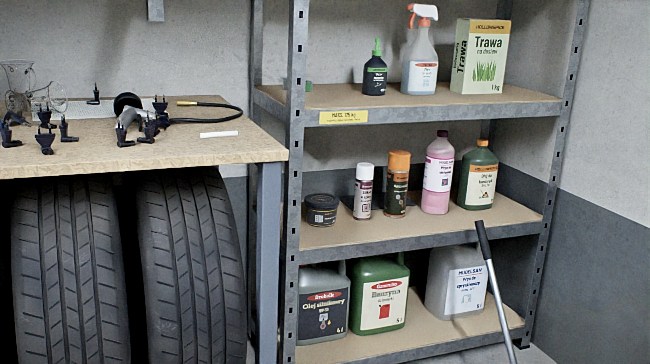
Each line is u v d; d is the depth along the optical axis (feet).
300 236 5.507
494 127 6.962
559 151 6.004
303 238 5.468
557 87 6.161
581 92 5.877
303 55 4.716
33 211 3.949
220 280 4.166
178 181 4.429
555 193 6.155
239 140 4.185
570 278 6.191
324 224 5.708
